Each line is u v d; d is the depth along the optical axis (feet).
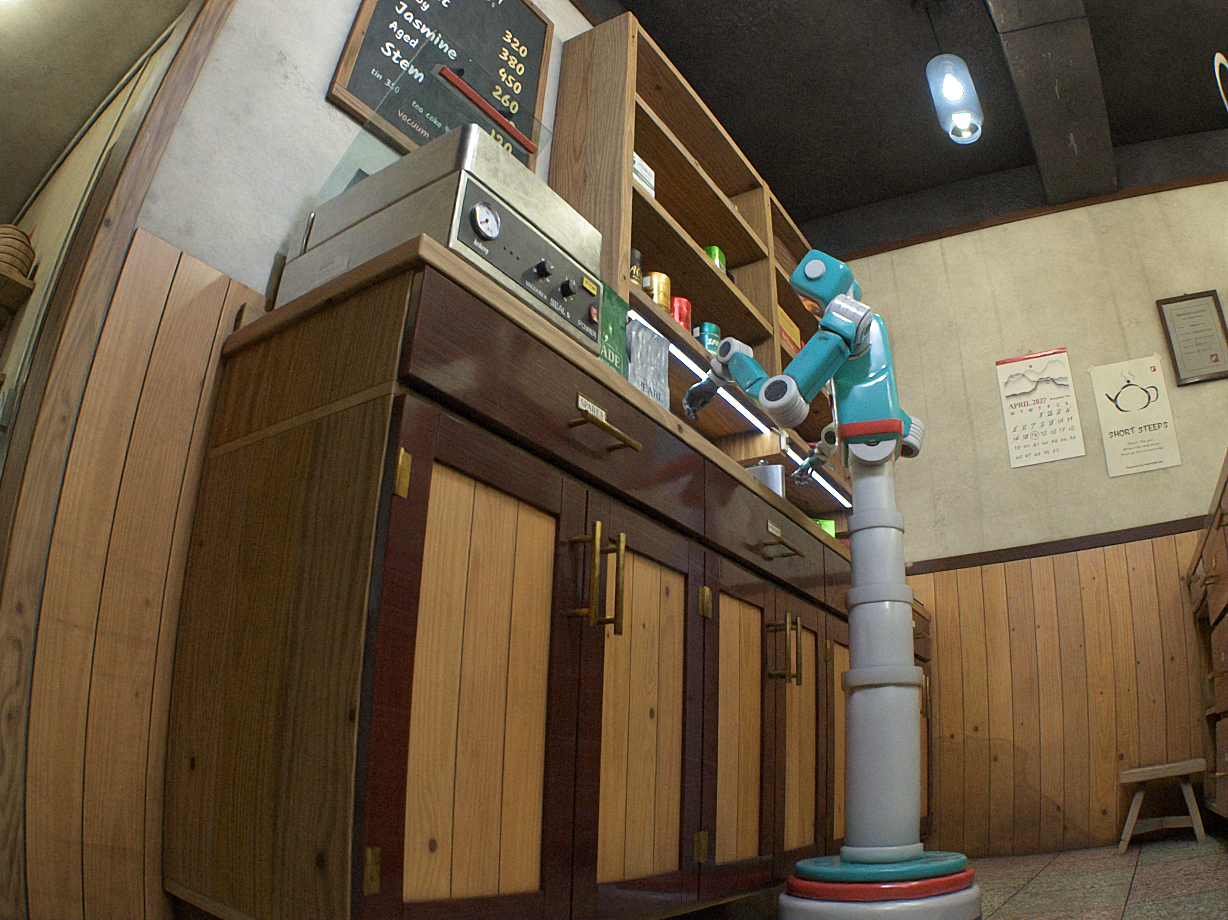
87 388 3.178
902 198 11.564
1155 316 8.984
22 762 2.602
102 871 2.791
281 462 3.265
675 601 4.415
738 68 9.500
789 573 5.797
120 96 8.707
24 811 2.566
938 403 10.429
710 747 4.448
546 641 3.445
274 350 3.588
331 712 2.662
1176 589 8.015
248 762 2.857
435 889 2.663
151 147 3.531
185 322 3.681
